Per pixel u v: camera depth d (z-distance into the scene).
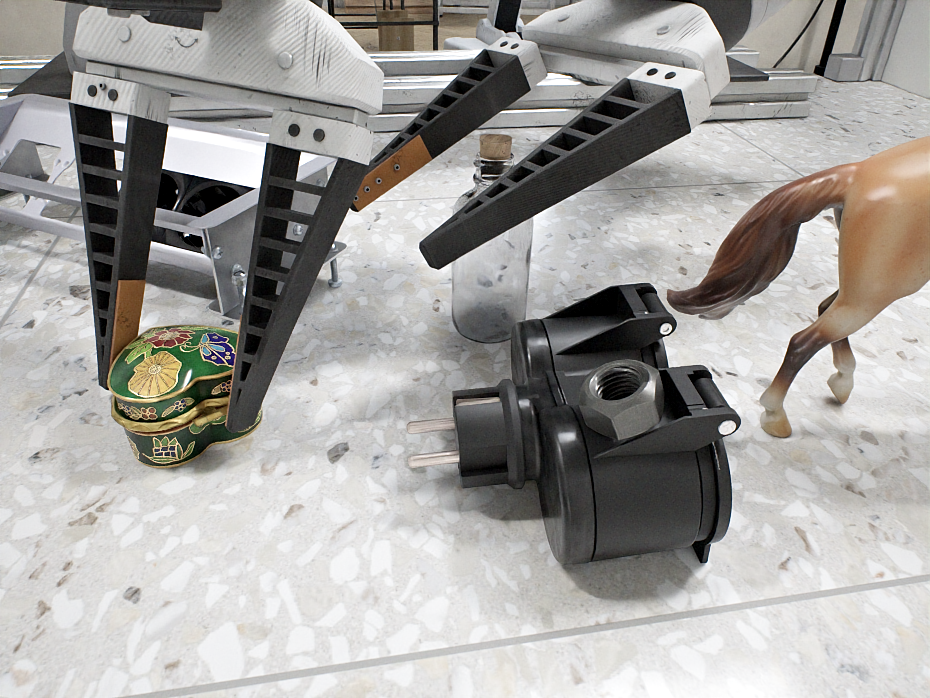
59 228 0.419
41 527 0.265
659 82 0.285
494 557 0.258
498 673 0.221
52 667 0.219
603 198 0.543
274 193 0.270
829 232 0.499
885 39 0.848
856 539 0.268
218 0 0.218
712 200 0.544
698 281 0.436
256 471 0.292
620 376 0.235
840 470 0.299
